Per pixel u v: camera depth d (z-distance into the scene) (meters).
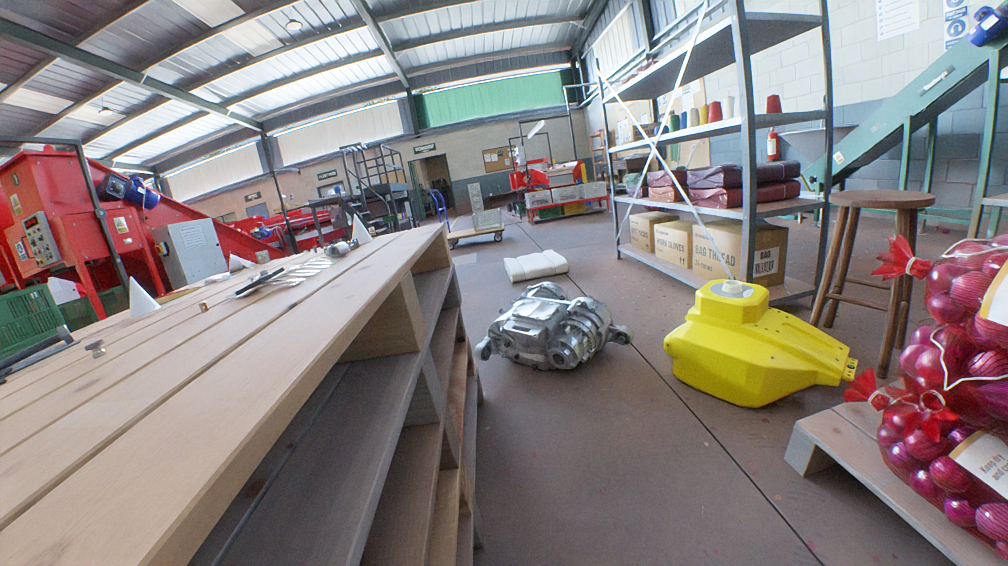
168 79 6.141
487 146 10.504
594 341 1.262
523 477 0.855
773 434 0.757
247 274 0.847
